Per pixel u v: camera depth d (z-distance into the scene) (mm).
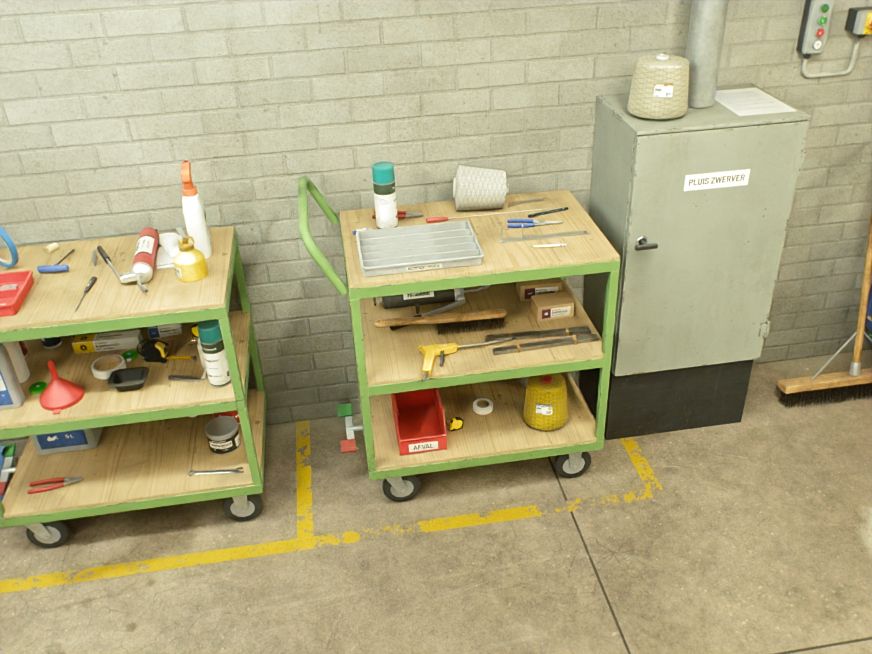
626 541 2505
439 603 2332
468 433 2658
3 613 2357
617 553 2466
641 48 2531
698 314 2647
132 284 2271
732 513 2589
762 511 2592
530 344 2475
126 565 2493
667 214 2435
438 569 2438
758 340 2743
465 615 2294
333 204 2638
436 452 2584
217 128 2453
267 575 2442
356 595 2367
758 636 2203
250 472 2535
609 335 2406
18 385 2306
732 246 2531
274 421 3048
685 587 2350
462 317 2543
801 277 3088
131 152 2450
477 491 2714
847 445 2843
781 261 3035
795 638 2193
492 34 2438
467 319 2544
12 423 2256
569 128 2631
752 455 2817
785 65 2635
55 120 2368
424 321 2538
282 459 2886
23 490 2502
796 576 2369
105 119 2389
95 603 2375
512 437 2633
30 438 2716
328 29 2357
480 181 2482
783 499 2633
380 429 2692
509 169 2671
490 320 2574
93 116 2379
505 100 2549
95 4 2228
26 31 2235
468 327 2597
